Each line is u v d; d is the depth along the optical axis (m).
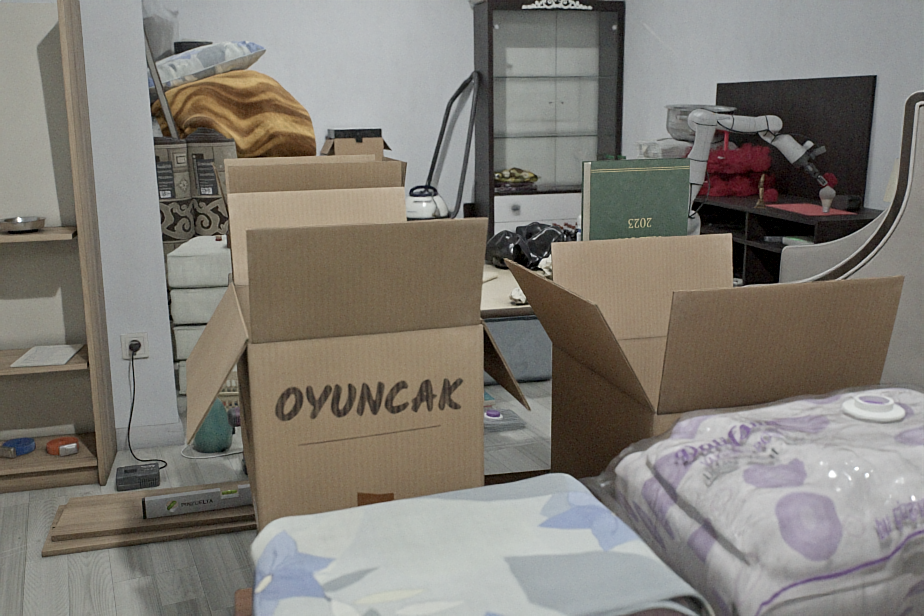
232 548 2.276
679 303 1.172
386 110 6.213
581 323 1.304
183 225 3.866
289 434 1.114
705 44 5.140
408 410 1.153
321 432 1.126
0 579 2.143
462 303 1.136
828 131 4.090
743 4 4.734
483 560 0.872
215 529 2.347
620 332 1.627
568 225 6.182
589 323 1.260
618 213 1.729
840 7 3.986
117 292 2.843
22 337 2.771
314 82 5.975
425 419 1.163
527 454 2.856
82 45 2.641
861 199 3.673
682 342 1.197
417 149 6.361
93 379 2.595
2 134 2.608
